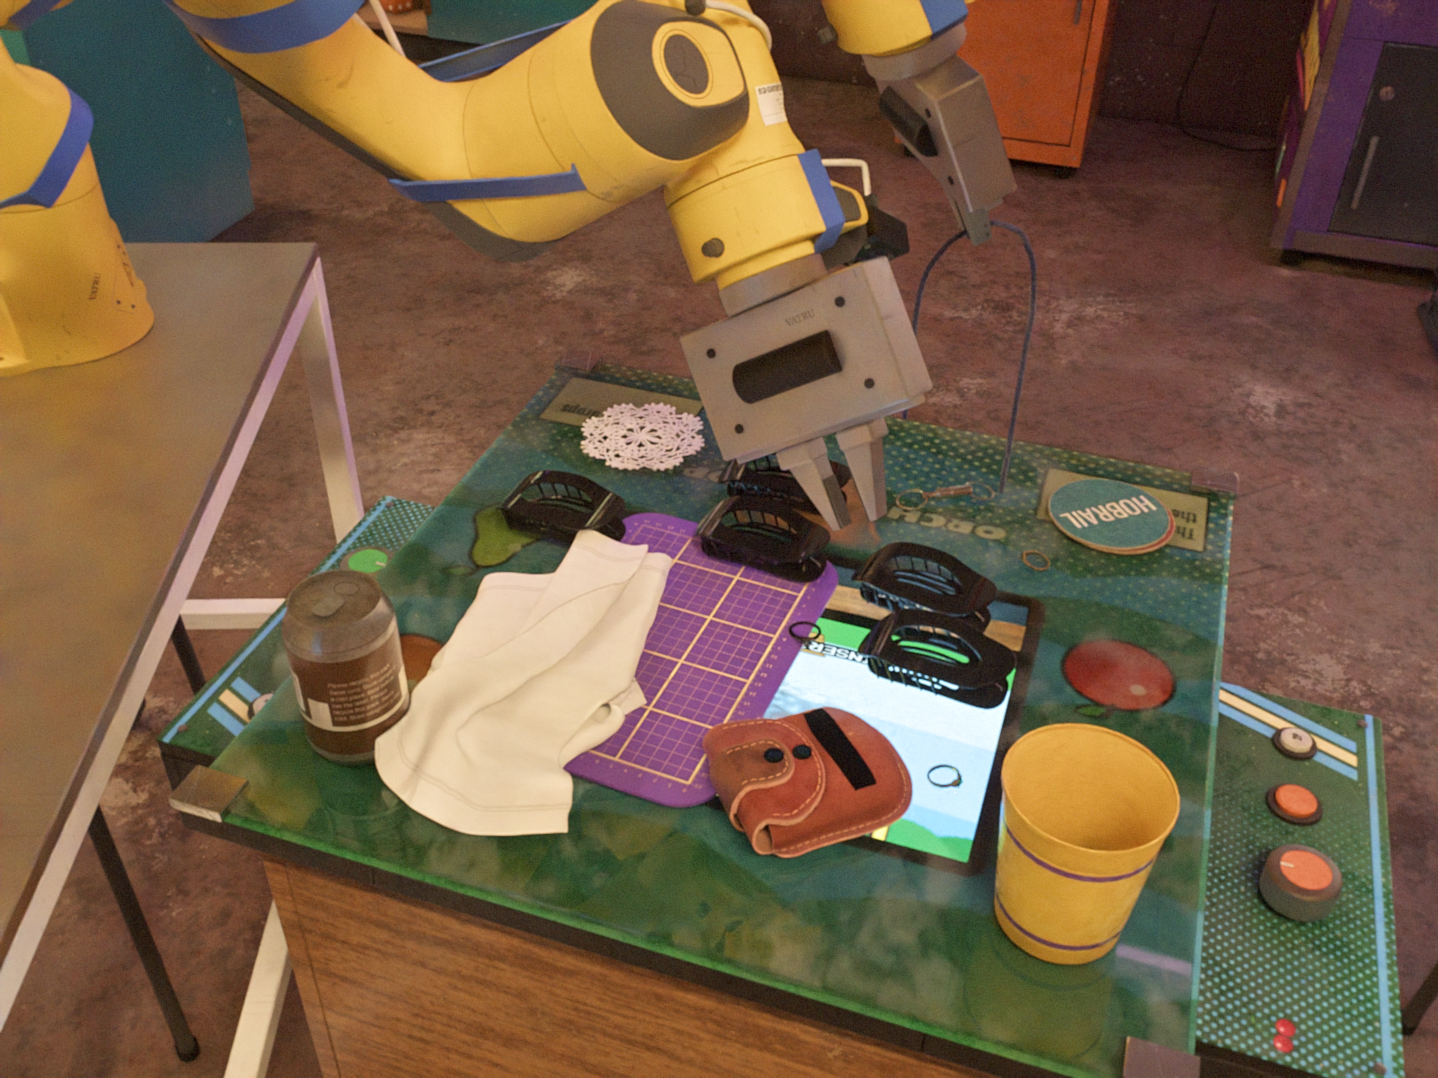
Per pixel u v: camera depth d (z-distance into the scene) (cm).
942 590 98.9
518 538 105.9
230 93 300.7
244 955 155.1
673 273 294.2
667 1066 90.8
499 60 77.0
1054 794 77.2
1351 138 279.6
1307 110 279.9
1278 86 355.6
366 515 126.2
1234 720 106.3
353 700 81.6
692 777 85.0
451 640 92.8
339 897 92.2
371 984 97.5
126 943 156.1
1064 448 241.3
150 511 106.1
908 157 348.6
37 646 93.5
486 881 79.6
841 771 81.6
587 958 86.6
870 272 77.1
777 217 77.4
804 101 380.4
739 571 101.5
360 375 258.1
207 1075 143.2
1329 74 273.9
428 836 82.2
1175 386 259.0
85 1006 149.5
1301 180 287.2
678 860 81.0
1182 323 279.1
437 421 245.6
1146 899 79.2
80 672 91.5
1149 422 248.6
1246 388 258.7
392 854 81.1
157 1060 144.5
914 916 78.0
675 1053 89.6
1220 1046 83.9
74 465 111.0
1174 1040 71.9
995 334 274.3
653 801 84.6
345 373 258.6
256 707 104.9
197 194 297.2
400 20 398.9
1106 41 333.3
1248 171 344.2
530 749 83.2
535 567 103.1
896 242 90.6
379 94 70.6
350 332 271.4
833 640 105.0
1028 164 345.9
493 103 73.2
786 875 80.2
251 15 59.1
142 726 183.7
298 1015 149.0
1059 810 77.9
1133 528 106.3
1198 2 350.5
